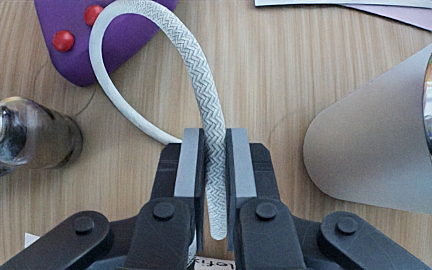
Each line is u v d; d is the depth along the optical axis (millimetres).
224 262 191
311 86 224
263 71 225
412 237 212
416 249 211
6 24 230
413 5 229
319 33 229
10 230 212
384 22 231
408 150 88
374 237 66
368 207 215
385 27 231
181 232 69
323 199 216
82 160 218
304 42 228
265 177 93
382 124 104
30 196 215
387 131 100
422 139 79
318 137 180
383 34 230
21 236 212
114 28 177
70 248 64
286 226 70
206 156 108
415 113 82
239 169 90
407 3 229
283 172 218
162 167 97
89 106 222
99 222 71
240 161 93
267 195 87
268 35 228
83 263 63
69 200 215
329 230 69
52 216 214
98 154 219
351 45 228
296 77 225
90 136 220
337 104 172
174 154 103
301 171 218
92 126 221
